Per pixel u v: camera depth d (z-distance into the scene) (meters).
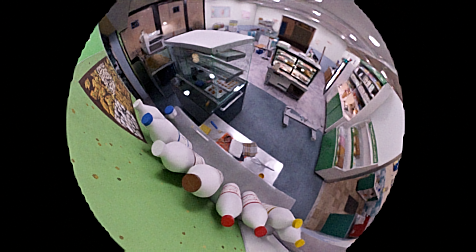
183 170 0.268
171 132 0.309
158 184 0.195
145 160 0.229
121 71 1.280
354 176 0.755
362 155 0.755
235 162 0.507
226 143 1.044
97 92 0.088
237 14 3.645
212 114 1.219
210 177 0.222
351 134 1.186
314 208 1.209
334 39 2.496
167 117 0.612
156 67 1.681
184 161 0.255
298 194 1.440
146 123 0.218
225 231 0.195
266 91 2.807
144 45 1.200
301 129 2.227
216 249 0.093
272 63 2.413
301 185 1.537
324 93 3.091
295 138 2.090
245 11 3.726
